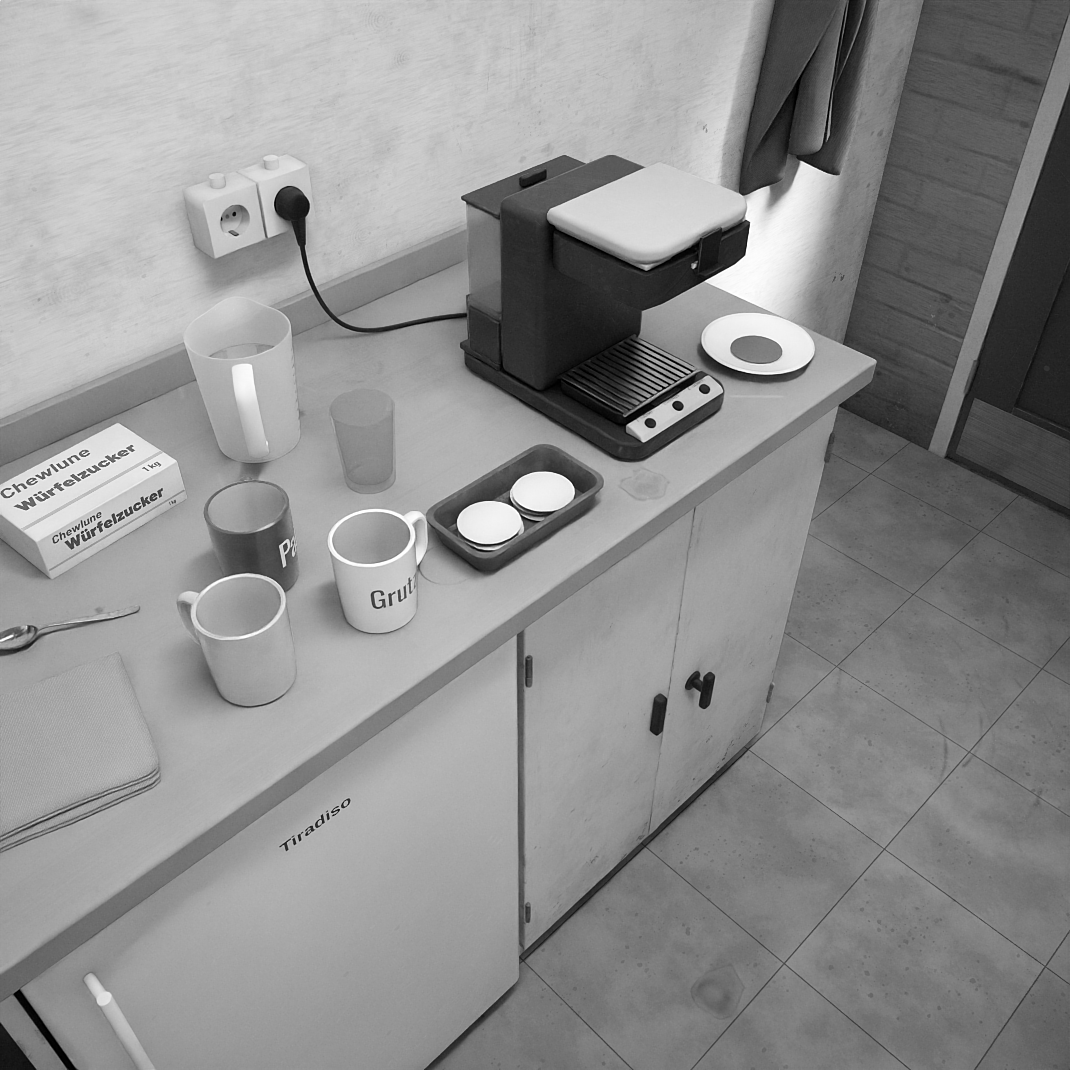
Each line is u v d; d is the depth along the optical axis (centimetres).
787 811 194.2
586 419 126.2
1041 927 177.9
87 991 90.3
